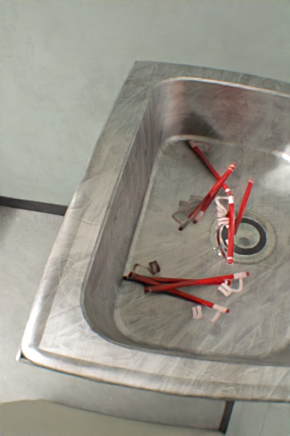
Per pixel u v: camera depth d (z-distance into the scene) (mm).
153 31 527
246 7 437
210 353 370
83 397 972
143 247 444
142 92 424
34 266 1219
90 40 566
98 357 260
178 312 399
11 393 969
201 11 466
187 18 486
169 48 558
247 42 507
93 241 316
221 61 562
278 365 253
